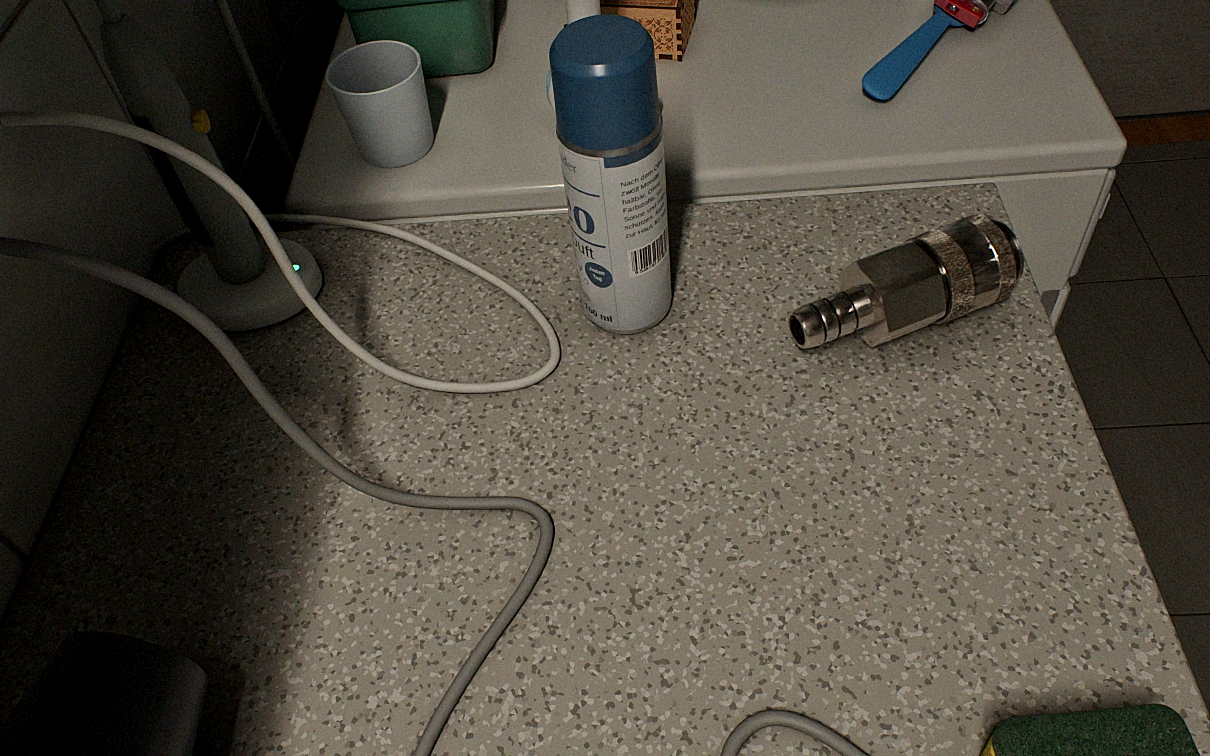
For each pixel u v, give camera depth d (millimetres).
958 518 433
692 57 700
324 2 929
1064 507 432
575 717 390
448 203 632
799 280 535
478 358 518
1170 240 1720
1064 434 457
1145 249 1710
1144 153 1871
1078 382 1540
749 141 633
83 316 518
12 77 472
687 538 438
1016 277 494
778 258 547
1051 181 622
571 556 437
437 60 696
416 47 688
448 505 451
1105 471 442
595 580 428
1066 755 335
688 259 553
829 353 500
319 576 441
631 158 432
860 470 453
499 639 414
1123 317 1617
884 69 642
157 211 599
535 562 429
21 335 468
